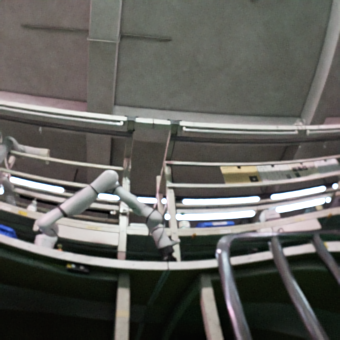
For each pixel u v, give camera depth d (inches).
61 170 160.75
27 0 122.60
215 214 90.98
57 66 134.78
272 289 36.79
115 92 139.54
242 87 137.79
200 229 57.64
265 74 134.98
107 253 62.35
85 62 133.79
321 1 119.59
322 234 23.37
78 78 137.00
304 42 128.09
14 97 136.50
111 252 62.02
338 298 37.56
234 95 139.53
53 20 126.20
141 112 138.54
